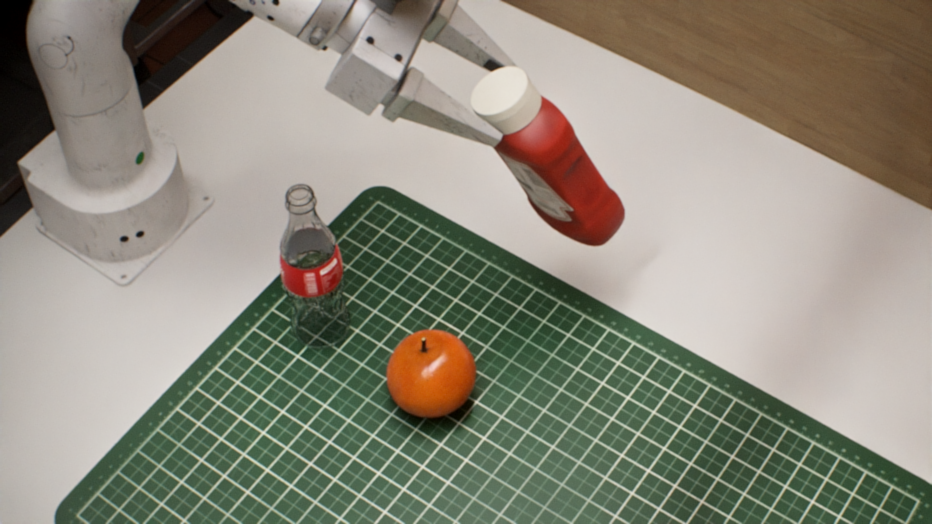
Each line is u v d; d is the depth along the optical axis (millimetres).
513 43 1384
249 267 1193
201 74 1337
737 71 1303
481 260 1208
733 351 1168
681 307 1193
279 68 1346
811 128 1299
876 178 1295
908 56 1167
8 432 1076
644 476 1086
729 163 1299
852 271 1229
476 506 1062
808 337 1181
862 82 1220
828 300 1207
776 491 1084
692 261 1224
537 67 1364
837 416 1134
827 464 1102
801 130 1309
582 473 1085
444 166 1276
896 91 1204
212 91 1323
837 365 1165
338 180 1259
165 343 1139
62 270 1179
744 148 1313
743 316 1191
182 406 1099
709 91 1344
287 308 1165
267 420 1096
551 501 1068
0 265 1179
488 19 1405
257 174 1259
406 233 1221
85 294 1165
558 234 1234
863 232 1258
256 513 1045
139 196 1137
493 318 1171
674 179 1283
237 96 1320
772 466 1098
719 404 1131
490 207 1249
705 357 1162
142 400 1103
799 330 1185
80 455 1068
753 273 1220
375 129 1301
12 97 2188
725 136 1321
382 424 1101
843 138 1284
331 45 963
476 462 1085
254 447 1081
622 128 1319
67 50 995
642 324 1176
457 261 1205
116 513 1036
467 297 1182
